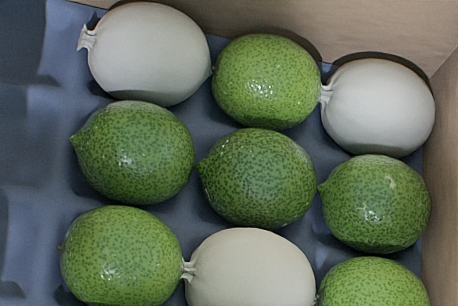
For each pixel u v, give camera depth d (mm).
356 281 636
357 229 665
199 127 676
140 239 592
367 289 633
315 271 675
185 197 655
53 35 675
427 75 740
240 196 639
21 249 618
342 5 677
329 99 698
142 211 610
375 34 702
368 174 663
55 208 623
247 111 673
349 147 705
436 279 674
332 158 703
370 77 688
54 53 671
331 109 695
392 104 686
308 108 684
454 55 712
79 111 651
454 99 699
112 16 648
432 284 678
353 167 668
